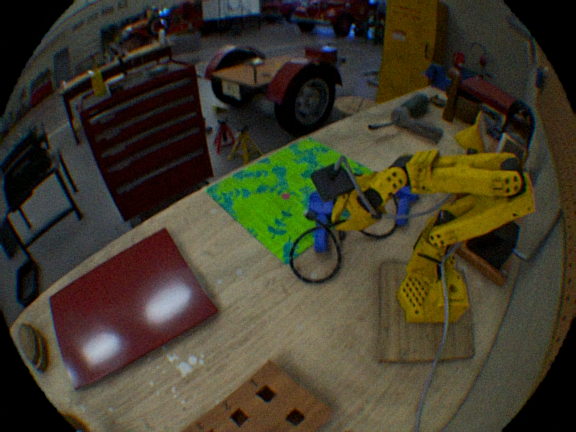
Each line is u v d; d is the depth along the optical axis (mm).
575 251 127
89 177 2166
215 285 395
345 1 7554
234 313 363
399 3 2034
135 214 1564
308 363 312
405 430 230
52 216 1780
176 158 1559
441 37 2138
